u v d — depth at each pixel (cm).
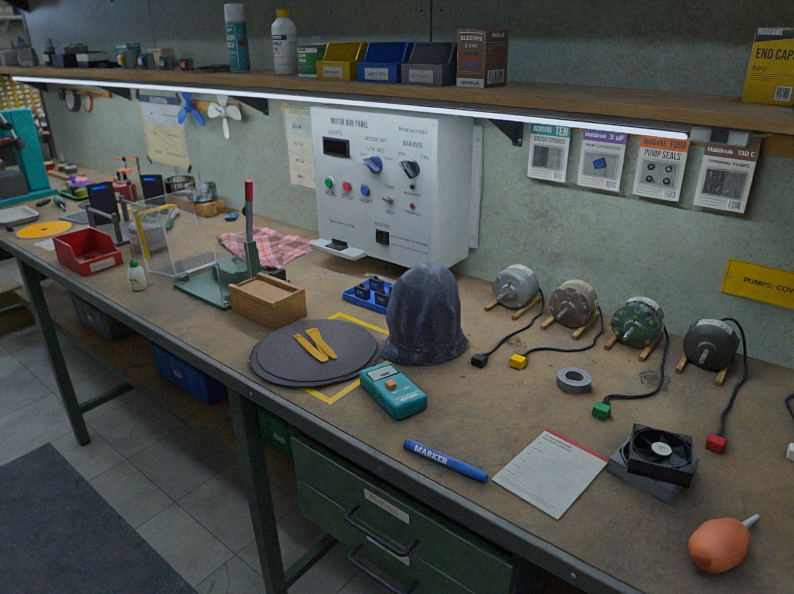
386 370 95.6
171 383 201.1
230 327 116.1
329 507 96.9
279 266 144.8
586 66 104.8
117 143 233.0
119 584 152.8
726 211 98.4
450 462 77.6
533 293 119.9
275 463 163.7
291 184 170.6
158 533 169.9
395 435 84.9
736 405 90.3
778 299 97.6
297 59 135.3
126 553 162.4
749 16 85.9
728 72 90.6
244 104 171.7
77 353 267.1
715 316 105.9
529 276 119.6
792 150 87.5
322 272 142.0
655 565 63.2
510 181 123.8
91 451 203.7
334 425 87.1
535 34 108.7
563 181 113.2
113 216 157.1
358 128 125.8
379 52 117.0
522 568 75.9
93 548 163.9
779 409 89.1
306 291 131.8
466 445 82.7
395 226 129.3
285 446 163.7
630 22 97.3
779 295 97.3
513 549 69.0
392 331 102.6
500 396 93.7
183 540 167.7
